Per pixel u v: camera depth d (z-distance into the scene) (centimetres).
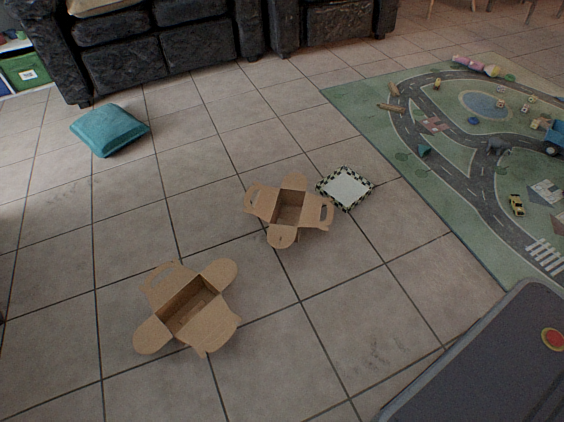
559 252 102.0
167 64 178.7
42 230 119.3
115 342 90.0
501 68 190.7
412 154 138.1
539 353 57.1
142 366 85.4
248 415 76.8
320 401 78.4
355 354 86.0
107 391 80.9
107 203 127.4
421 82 179.1
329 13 187.1
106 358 86.8
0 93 192.1
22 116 178.5
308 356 86.3
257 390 80.8
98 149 141.6
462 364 57.0
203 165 139.7
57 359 86.6
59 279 104.5
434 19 250.8
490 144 135.2
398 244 109.1
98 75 164.9
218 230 116.4
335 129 152.5
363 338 88.8
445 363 57.5
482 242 106.8
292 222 116.9
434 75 184.6
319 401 78.4
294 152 142.6
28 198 131.6
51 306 97.8
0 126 172.6
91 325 93.5
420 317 91.7
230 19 177.5
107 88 171.8
